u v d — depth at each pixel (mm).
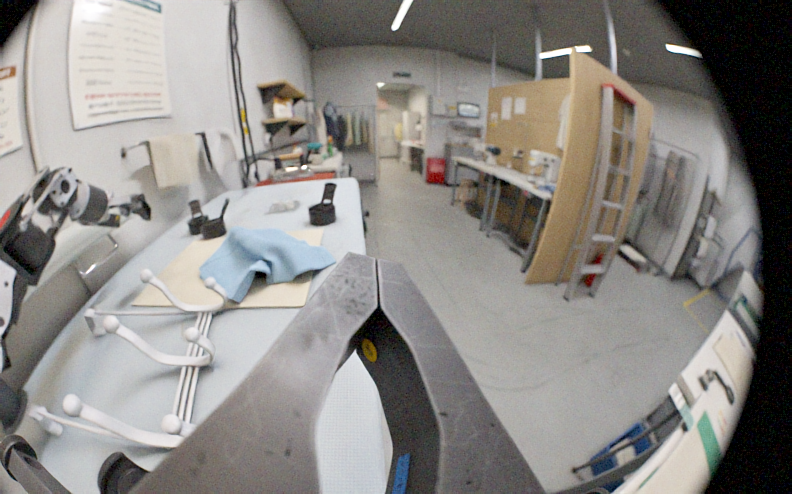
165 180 586
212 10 591
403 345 53
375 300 59
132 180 501
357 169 4616
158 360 198
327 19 2043
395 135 7421
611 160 973
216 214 708
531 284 1675
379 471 148
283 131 2049
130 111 416
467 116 3775
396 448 52
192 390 192
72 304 315
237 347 253
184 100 660
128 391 186
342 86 3617
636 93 565
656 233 1612
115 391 182
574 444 632
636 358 843
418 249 2243
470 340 1291
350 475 142
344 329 50
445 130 4046
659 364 703
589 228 1170
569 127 930
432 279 1826
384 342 59
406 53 3167
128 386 192
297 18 1920
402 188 4265
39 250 115
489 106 2515
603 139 849
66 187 146
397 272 69
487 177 2398
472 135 4016
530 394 929
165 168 571
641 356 834
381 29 2405
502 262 1980
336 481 138
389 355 58
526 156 2059
